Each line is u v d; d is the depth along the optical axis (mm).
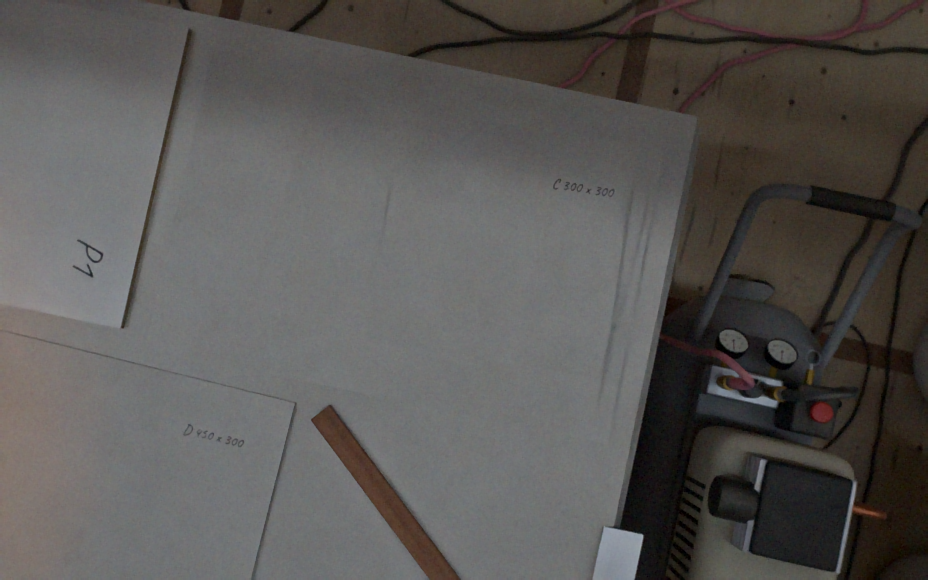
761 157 1844
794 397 1256
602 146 1068
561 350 1053
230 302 1078
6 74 1098
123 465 1068
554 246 1061
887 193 1826
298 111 1092
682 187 1081
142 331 1084
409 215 1068
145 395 1073
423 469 1065
